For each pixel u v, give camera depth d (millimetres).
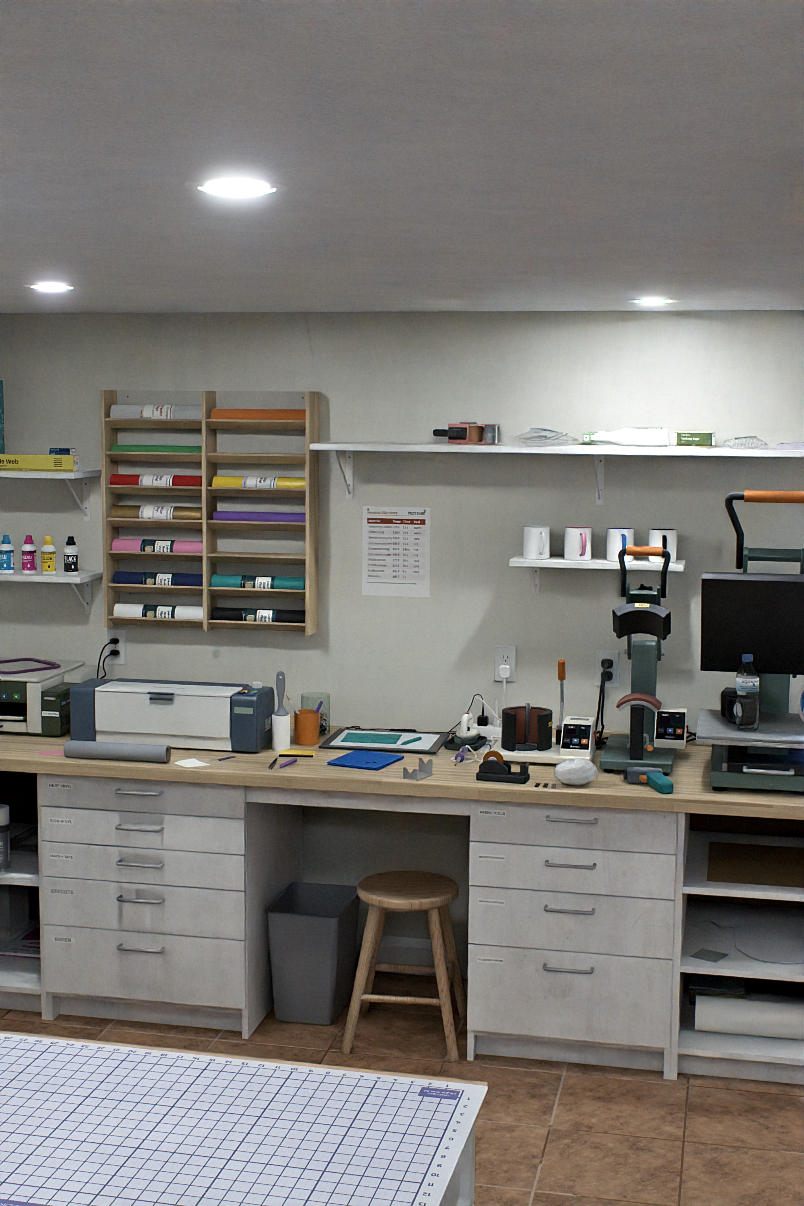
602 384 4784
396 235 2603
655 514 4795
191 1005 4615
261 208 2245
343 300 4350
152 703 4698
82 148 1713
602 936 4310
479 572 4931
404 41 1188
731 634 4406
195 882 4545
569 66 1273
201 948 4565
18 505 5233
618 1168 3833
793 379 4664
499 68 1282
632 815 4253
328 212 2287
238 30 1156
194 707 4672
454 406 4887
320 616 5057
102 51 1230
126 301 4470
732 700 4378
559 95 1394
